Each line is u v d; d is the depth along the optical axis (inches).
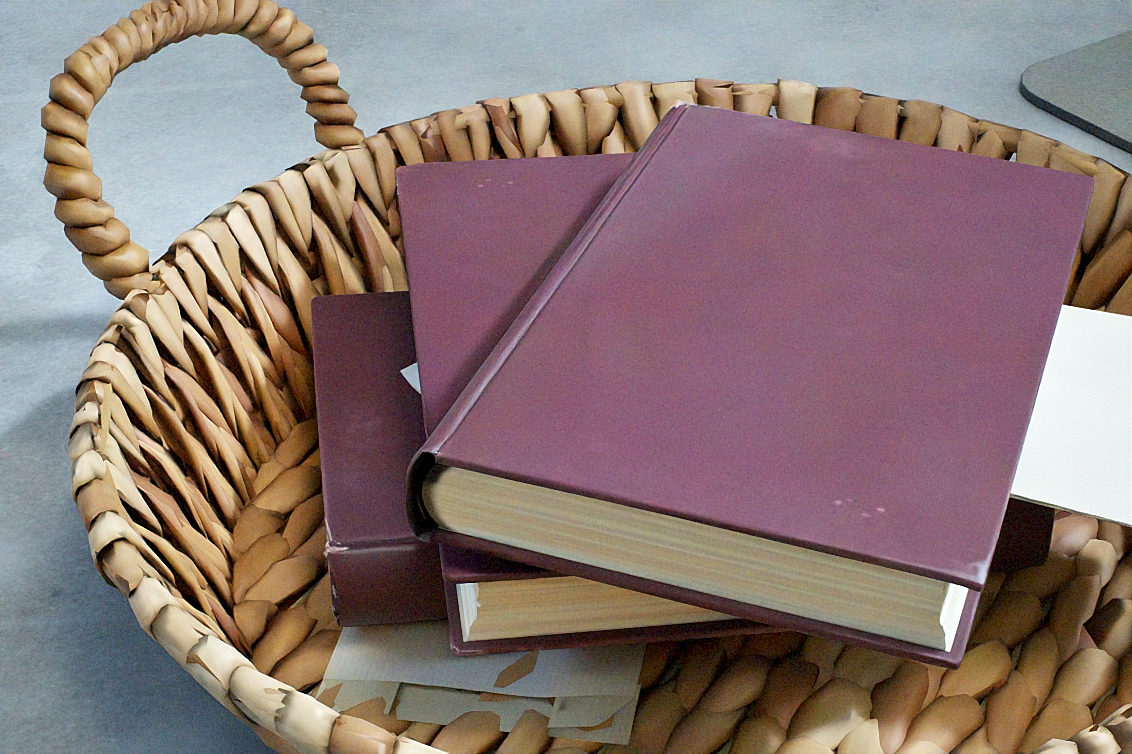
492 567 21.15
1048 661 23.78
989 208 25.14
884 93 37.99
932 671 23.80
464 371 24.15
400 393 26.24
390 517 23.97
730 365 21.82
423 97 38.36
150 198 35.17
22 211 34.90
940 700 23.33
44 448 28.74
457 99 38.25
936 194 25.42
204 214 34.61
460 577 21.02
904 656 19.54
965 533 19.35
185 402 26.48
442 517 20.86
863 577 19.37
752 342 22.24
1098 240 28.51
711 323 22.57
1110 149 35.80
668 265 23.67
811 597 19.73
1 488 27.94
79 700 24.19
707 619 22.08
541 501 20.27
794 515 19.53
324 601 25.09
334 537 23.62
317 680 23.96
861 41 40.06
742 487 19.90
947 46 39.76
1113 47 38.99
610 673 23.49
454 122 30.43
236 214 28.01
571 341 22.16
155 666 24.69
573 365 21.74
